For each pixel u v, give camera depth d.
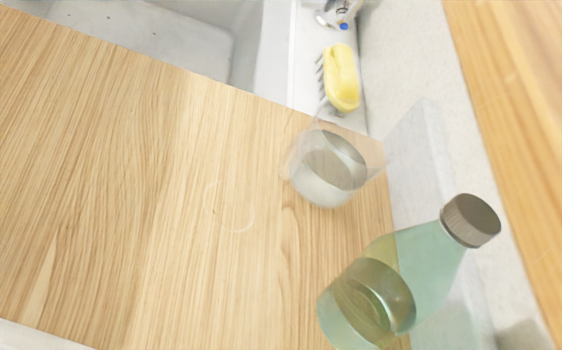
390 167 0.673
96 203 0.565
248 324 0.515
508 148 0.133
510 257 0.484
